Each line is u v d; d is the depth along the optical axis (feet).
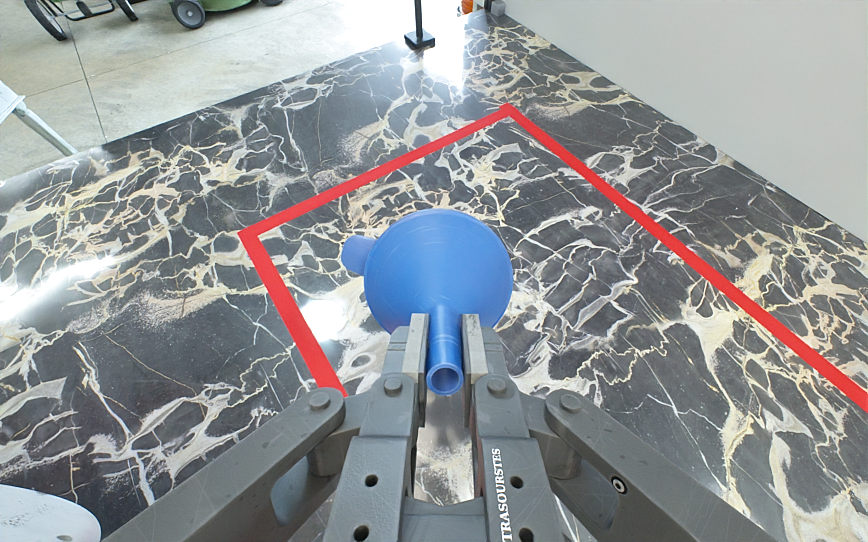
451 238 0.561
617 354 1.569
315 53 7.686
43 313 1.665
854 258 1.827
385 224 1.935
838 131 1.750
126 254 1.834
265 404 1.460
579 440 0.261
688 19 2.030
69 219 1.950
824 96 1.729
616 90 2.556
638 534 0.231
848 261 1.817
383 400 0.294
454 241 0.558
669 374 1.524
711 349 1.581
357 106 2.458
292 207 1.994
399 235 0.584
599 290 1.731
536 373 1.526
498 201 2.020
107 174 2.124
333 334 1.614
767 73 1.862
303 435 0.261
